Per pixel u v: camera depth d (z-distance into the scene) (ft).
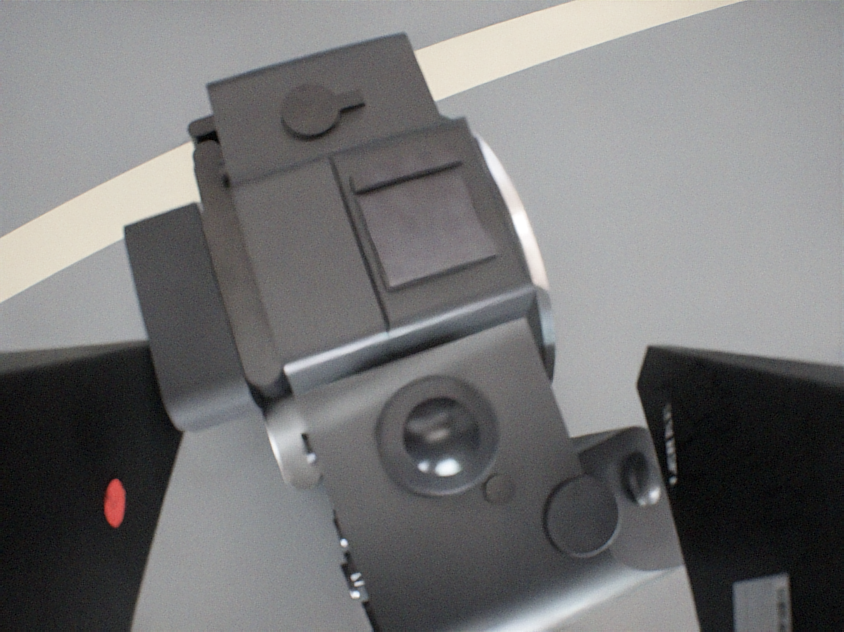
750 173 0.740
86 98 0.644
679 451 0.361
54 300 0.592
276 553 0.572
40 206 0.611
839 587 0.192
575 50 0.741
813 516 0.217
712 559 0.303
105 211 0.619
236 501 0.578
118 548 0.293
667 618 0.606
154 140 0.644
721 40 0.785
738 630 0.262
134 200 0.627
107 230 0.616
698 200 0.719
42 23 0.657
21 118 0.628
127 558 0.302
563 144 0.709
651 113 0.737
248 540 0.571
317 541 0.580
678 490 0.358
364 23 0.710
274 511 0.581
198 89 0.664
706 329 0.684
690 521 0.336
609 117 0.726
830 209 0.750
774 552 0.243
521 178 0.691
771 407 0.258
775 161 0.752
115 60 0.659
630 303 0.677
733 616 0.271
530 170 0.695
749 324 0.693
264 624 0.554
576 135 0.714
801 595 0.216
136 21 0.673
